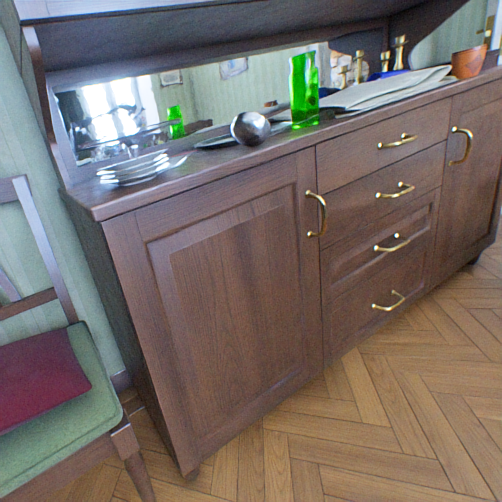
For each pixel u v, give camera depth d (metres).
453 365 0.909
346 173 0.715
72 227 0.917
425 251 0.996
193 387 0.663
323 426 0.839
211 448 0.736
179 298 0.582
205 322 0.627
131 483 0.825
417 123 0.797
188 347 0.625
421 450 0.731
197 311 0.610
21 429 0.538
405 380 0.903
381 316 0.972
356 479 0.709
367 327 0.945
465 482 0.657
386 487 0.682
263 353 0.739
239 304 0.660
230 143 0.757
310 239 0.714
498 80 0.938
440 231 1.007
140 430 0.966
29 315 0.923
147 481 0.607
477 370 0.877
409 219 0.907
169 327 0.596
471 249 1.161
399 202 0.850
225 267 0.616
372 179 0.767
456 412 0.789
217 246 0.593
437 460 0.705
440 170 0.910
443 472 0.682
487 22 1.257
